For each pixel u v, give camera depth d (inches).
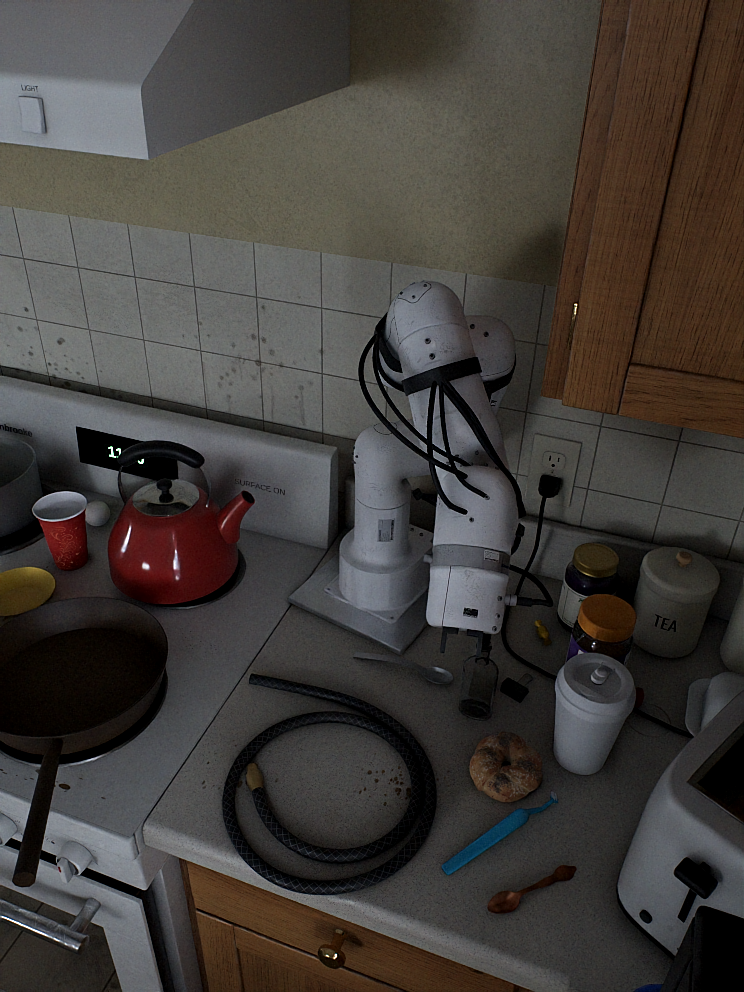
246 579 51.45
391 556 47.47
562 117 39.05
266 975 44.50
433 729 42.16
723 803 30.22
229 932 42.71
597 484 48.66
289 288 48.85
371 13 39.53
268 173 45.55
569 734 38.66
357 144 43.04
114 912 40.59
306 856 35.88
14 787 38.66
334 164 44.01
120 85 26.35
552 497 48.79
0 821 39.79
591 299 30.25
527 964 32.70
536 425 48.00
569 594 47.01
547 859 36.39
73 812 37.66
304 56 36.16
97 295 53.99
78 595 49.80
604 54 26.72
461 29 38.57
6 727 40.69
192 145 46.22
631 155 27.31
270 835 36.98
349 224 45.49
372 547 47.07
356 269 46.74
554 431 47.80
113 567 48.83
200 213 48.28
